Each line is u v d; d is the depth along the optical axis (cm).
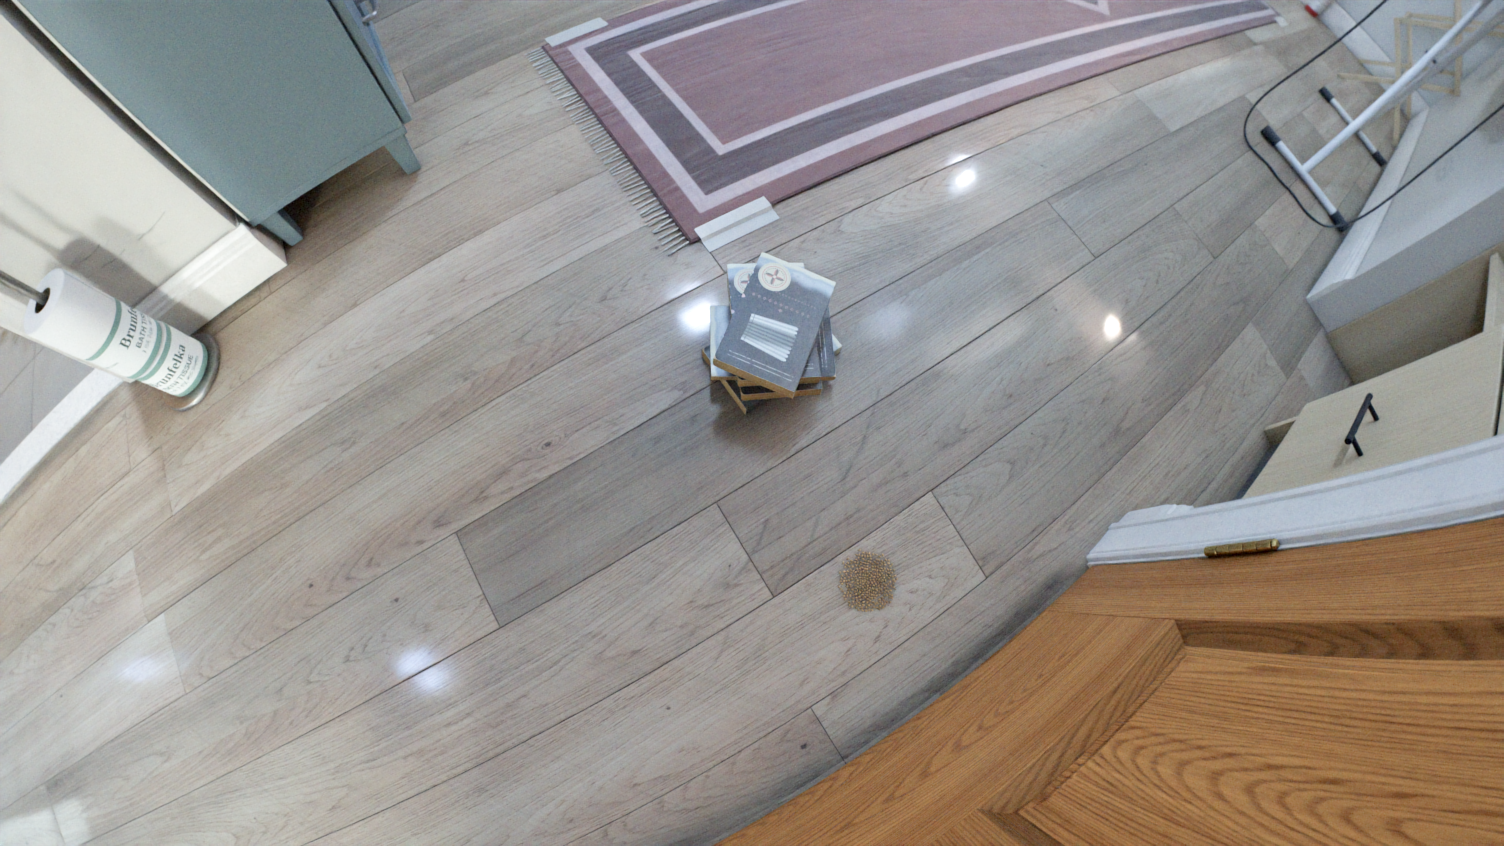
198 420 72.8
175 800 54.3
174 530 67.2
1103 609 52.2
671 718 61.5
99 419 73.0
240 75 51.8
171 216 59.5
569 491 69.7
